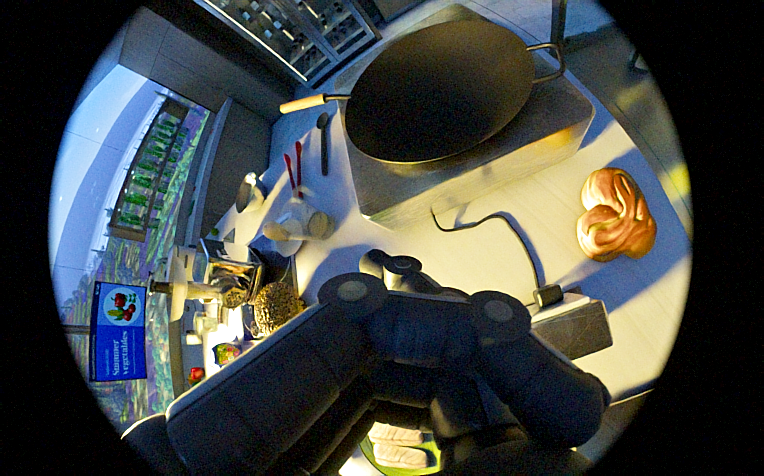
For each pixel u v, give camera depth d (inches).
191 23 57.64
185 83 76.47
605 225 8.06
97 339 28.39
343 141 23.65
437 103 14.87
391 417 2.26
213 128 91.01
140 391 36.46
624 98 9.38
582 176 10.13
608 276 8.32
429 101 15.23
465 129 12.24
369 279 2.08
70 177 33.32
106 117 45.76
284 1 56.90
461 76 13.38
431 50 13.93
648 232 6.27
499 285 12.23
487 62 11.38
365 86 16.04
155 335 48.83
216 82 84.13
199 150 87.33
